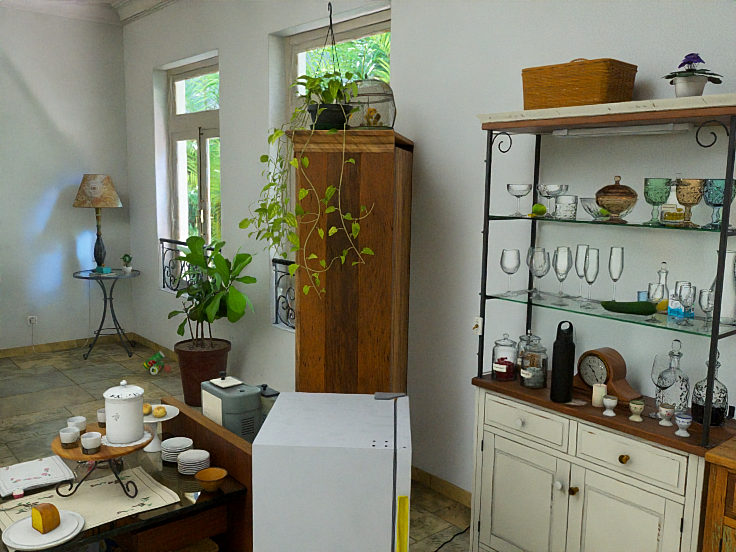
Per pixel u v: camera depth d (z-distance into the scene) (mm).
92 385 5204
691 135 2388
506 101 2992
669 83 2433
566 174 2788
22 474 2460
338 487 1912
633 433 2237
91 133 6219
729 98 1918
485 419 2754
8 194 5839
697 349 2432
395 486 1921
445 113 3276
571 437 2445
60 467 2527
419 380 3569
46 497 2305
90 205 5883
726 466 1946
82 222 6263
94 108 6210
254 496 1927
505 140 3013
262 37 4472
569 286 2820
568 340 2442
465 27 3138
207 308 4160
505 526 2718
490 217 2677
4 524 2119
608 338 2700
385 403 2272
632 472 2270
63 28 5961
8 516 2174
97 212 6072
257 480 1920
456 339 3340
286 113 4557
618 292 2651
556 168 2823
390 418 2129
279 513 1931
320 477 1910
